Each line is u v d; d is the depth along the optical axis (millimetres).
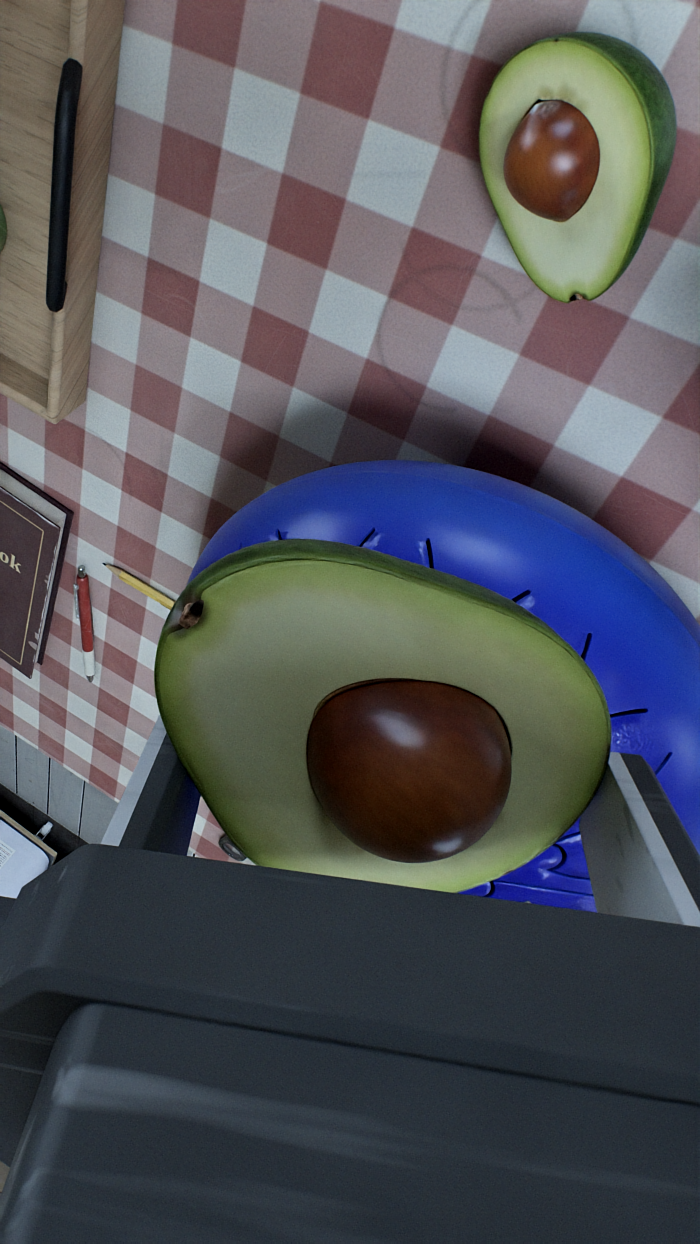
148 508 627
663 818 150
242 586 146
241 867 121
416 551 376
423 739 149
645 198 306
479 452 459
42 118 470
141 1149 91
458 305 417
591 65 296
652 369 388
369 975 106
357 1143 91
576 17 327
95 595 731
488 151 347
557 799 170
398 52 366
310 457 521
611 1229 83
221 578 145
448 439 464
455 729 150
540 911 114
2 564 739
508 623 150
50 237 441
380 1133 92
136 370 553
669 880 135
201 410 544
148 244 490
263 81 402
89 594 730
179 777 163
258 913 114
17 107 474
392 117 382
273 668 154
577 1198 86
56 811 2980
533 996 103
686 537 427
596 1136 91
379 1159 89
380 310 440
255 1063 99
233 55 402
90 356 567
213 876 120
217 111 422
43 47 445
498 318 411
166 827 150
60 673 845
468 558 368
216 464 565
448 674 155
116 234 498
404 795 149
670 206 348
